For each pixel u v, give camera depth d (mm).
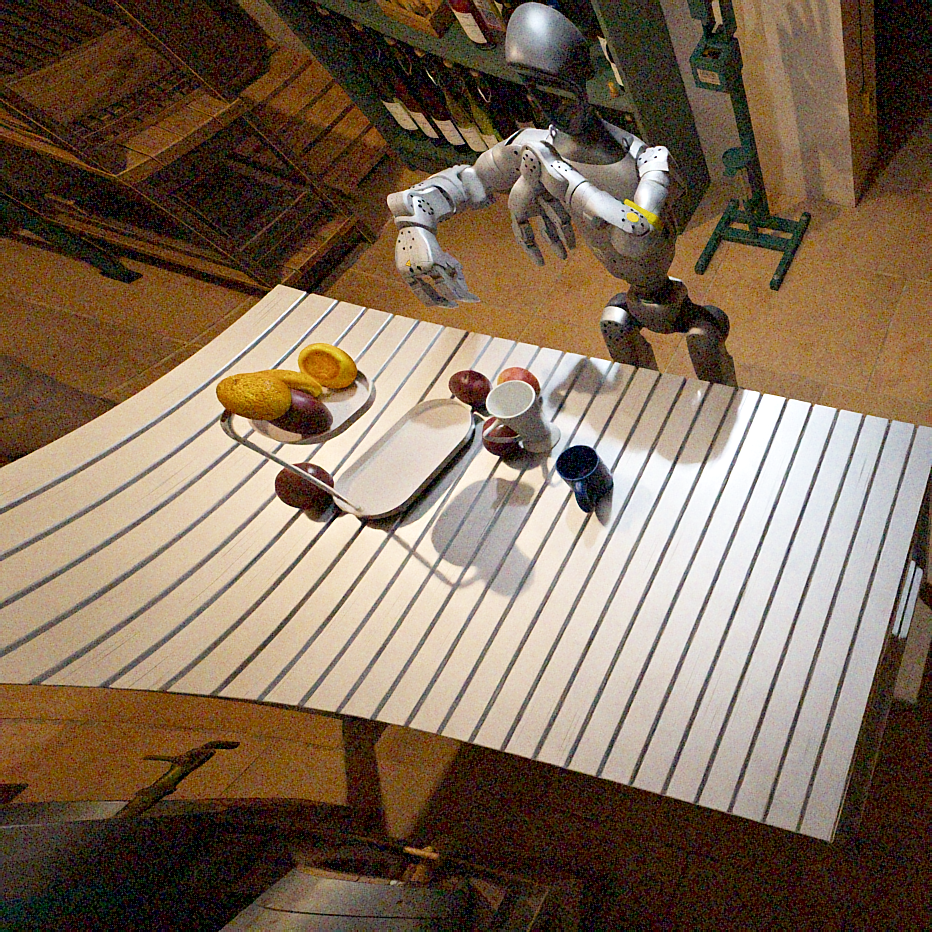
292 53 3252
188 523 1434
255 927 1244
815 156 2826
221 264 2690
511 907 1470
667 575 1360
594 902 1781
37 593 1378
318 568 1386
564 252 1463
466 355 1618
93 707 2126
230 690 1288
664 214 1370
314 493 1412
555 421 1531
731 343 2671
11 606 1369
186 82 2544
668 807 1934
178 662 1314
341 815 1855
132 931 1616
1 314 2693
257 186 2830
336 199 2791
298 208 2776
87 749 2080
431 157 3007
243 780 2017
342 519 1434
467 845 1910
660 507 1429
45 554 1409
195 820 1451
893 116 3239
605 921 1818
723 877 1853
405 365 1607
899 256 2851
